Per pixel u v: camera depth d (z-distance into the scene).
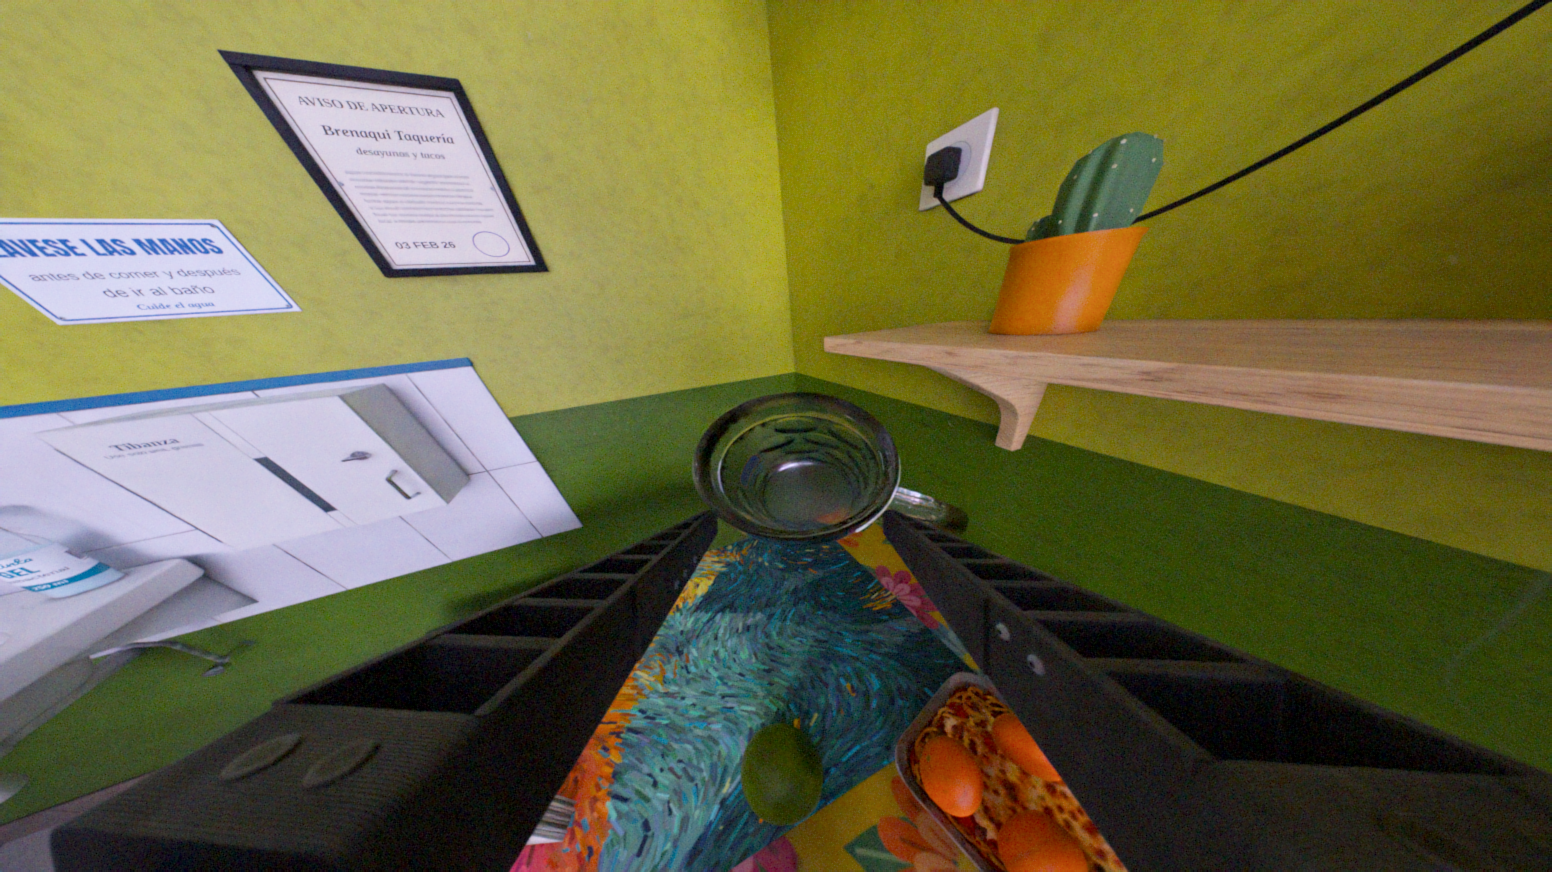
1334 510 0.240
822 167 0.561
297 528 0.551
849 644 0.416
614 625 0.062
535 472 0.779
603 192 0.581
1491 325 0.160
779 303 0.810
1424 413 0.100
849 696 0.362
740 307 0.777
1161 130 0.247
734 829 0.276
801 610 0.468
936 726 0.315
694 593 0.512
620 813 0.290
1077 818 0.254
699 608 0.485
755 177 0.657
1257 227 0.227
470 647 0.050
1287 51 0.198
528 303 0.618
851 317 0.634
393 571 0.767
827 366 0.770
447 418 0.655
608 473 0.862
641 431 0.838
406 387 0.605
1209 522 0.300
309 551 0.679
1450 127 0.170
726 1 0.523
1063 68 0.279
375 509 0.582
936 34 0.350
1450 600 0.214
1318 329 0.184
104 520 0.541
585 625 0.054
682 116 0.570
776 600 0.488
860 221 0.530
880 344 0.295
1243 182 0.226
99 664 0.612
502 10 0.447
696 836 0.274
